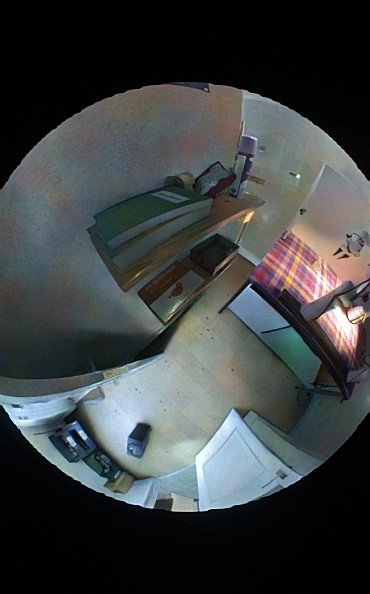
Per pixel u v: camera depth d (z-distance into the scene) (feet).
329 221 1.688
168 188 0.685
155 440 2.435
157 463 1.810
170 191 0.643
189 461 1.936
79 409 2.602
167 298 1.494
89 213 0.569
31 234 0.300
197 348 4.063
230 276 5.466
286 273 2.204
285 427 2.230
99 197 0.540
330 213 1.501
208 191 0.683
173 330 4.363
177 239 0.609
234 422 2.393
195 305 4.814
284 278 2.139
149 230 0.481
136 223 0.443
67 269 0.688
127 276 0.501
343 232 1.426
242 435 1.728
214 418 2.896
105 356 2.186
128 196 0.690
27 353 0.534
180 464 1.840
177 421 2.868
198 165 0.815
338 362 1.092
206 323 4.475
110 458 1.543
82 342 1.334
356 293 0.609
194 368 3.749
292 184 2.030
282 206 2.905
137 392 3.314
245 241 5.388
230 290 5.121
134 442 1.795
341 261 1.951
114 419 2.702
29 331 0.536
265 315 3.812
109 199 0.604
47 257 0.491
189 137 0.492
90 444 1.626
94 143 0.204
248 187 3.294
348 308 1.578
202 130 0.452
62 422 1.840
